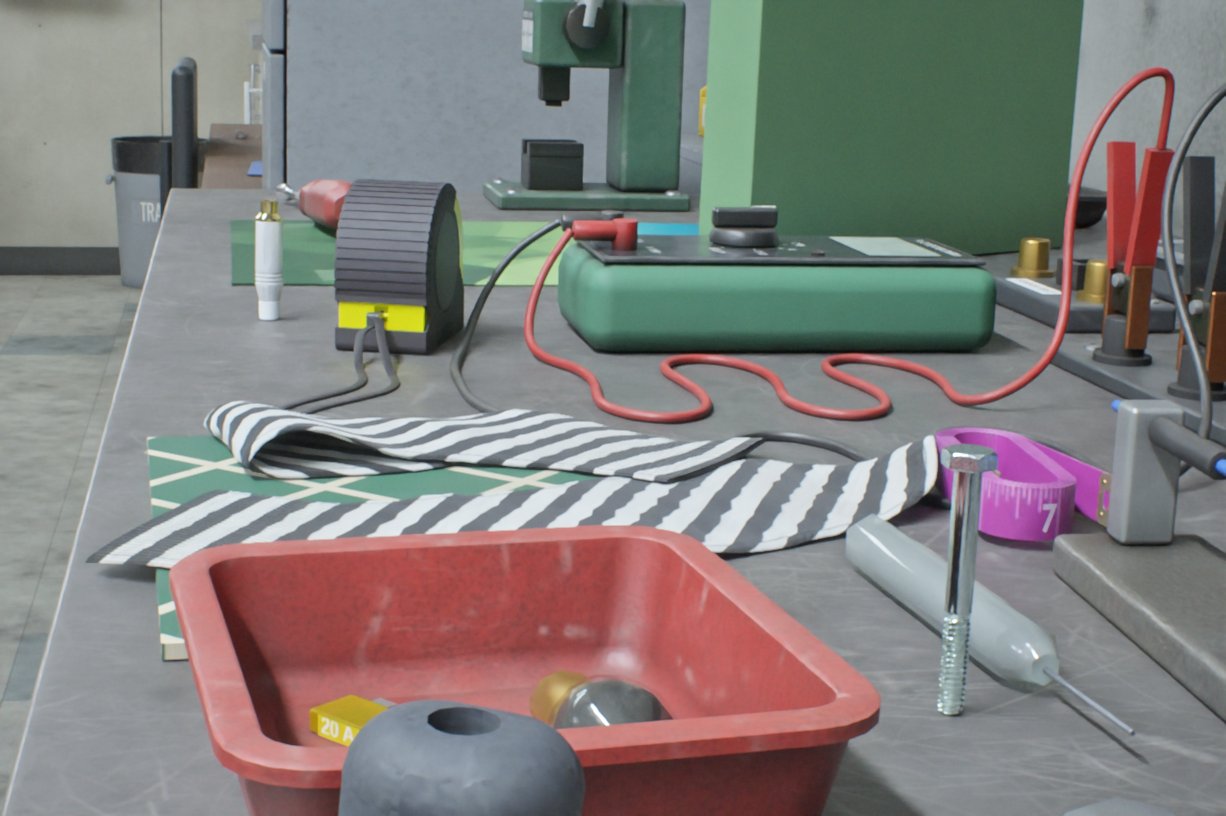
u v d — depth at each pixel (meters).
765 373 0.803
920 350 0.878
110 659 0.451
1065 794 0.392
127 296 6.479
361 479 0.604
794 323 0.855
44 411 4.748
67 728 0.408
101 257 6.904
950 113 1.171
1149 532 0.530
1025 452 0.607
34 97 6.745
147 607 0.489
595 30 1.356
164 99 6.833
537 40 1.370
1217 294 0.742
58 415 4.711
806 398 0.771
